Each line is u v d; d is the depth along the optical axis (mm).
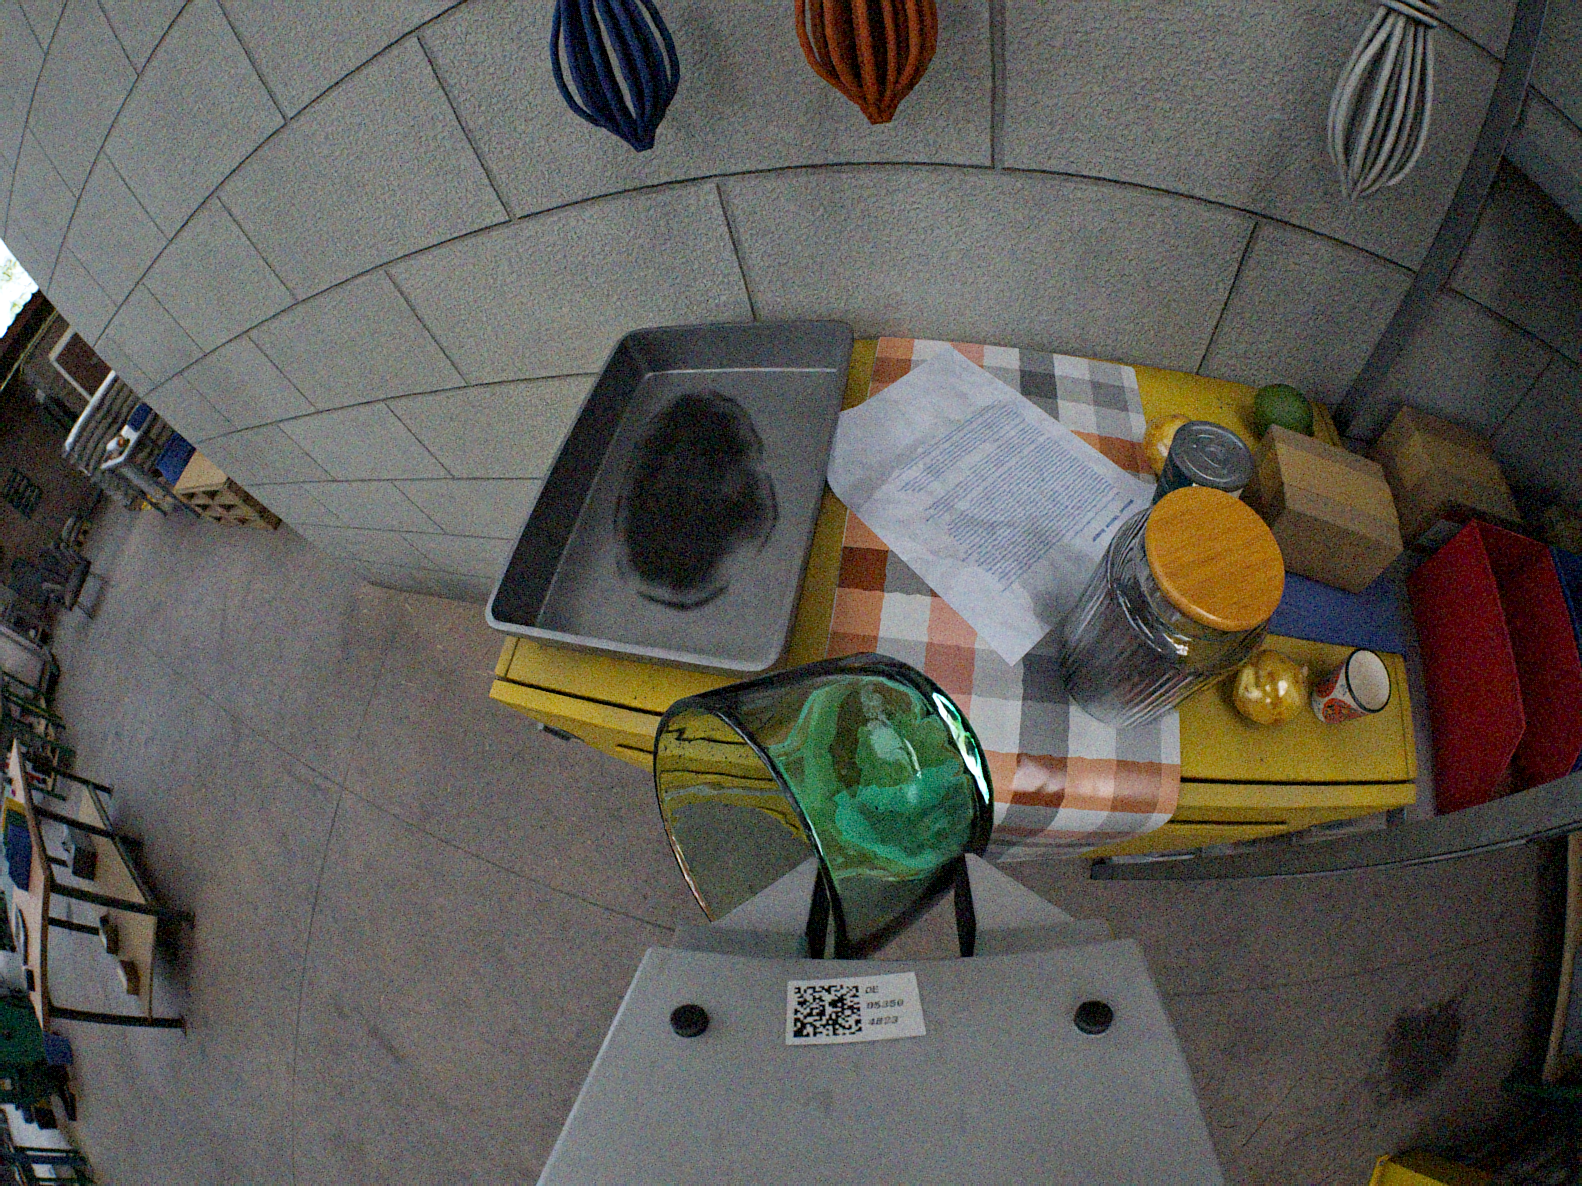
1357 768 308
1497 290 233
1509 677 231
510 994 1223
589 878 1362
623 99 335
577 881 1362
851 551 471
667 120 391
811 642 441
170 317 611
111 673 2309
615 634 470
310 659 1884
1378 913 900
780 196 454
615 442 577
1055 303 495
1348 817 353
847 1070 64
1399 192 234
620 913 1309
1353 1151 554
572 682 457
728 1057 67
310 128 351
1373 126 168
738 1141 53
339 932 1336
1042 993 72
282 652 1939
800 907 118
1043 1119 50
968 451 497
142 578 2714
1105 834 385
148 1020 925
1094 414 499
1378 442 437
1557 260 151
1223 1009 932
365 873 1430
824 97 358
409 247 530
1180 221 371
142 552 2920
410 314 638
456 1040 1158
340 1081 1068
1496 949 651
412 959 1285
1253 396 484
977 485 479
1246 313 423
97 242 386
